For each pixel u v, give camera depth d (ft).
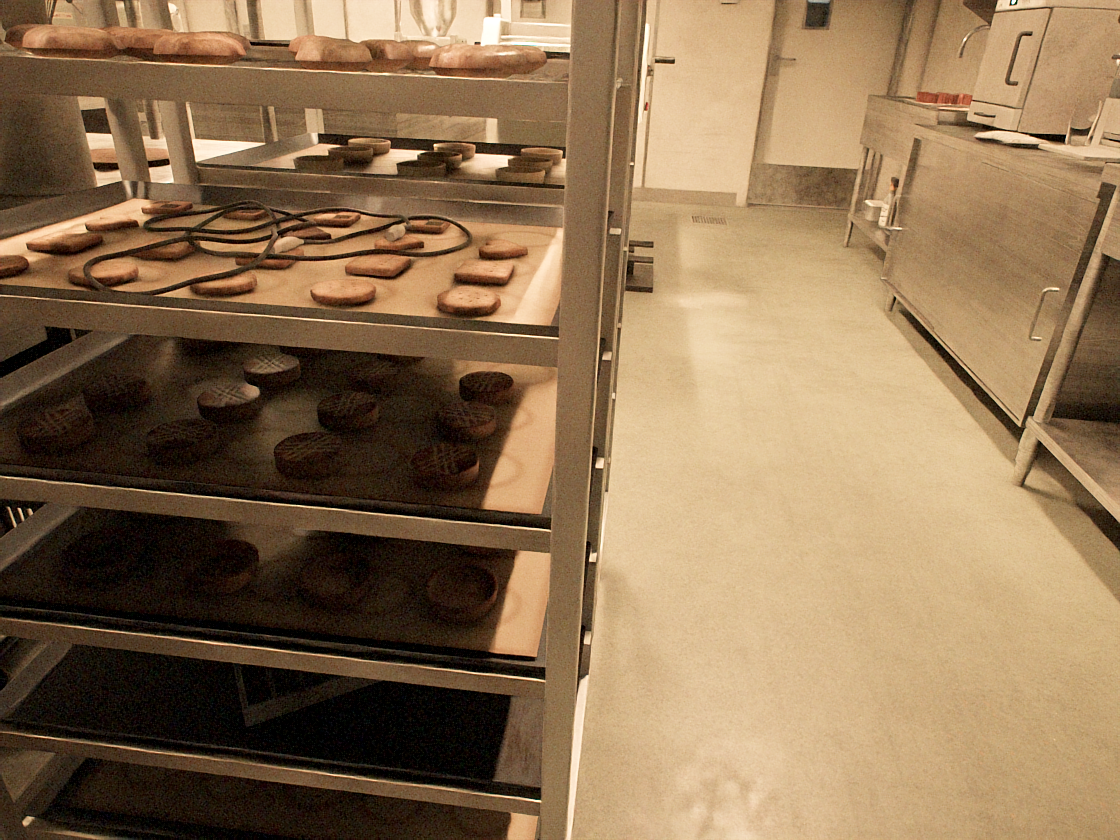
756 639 4.894
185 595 2.398
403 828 2.791
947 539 5.993
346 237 2.484
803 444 7.345
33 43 1.701
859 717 4.352
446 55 1.607
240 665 2.743
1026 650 4.900
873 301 11.681
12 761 3.143
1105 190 5.950
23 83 1.507
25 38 1.707
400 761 2.477
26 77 1.501
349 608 2.373
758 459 7.041
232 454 2.207
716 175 17.950
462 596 2.417
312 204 2.906
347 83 1.437
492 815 2.852
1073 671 4.748
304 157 3.681
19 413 2.384
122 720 2.579
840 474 6.850
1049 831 3.754
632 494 6.408
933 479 6.835
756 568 5.562
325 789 2.922
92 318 1.728
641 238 14.856
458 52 1.615
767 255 14.027
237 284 1.923
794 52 16.973
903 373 9.085
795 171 18.088
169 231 2.440
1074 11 8.304
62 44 1.729
